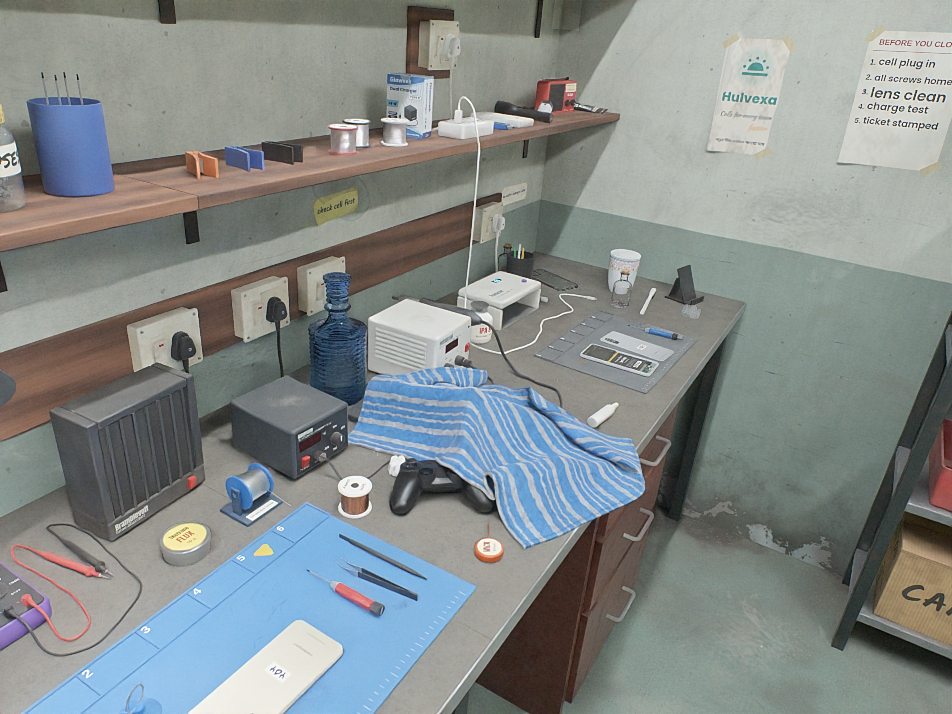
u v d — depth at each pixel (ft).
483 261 6.574
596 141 6.745
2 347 2.997
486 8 5.406
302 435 3.505
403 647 2.692
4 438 3.072
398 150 3.979
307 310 4.421
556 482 3.574
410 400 3.945
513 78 6.071
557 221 7.257
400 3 4.542
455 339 4.548
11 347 3.030
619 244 6.988
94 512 3.046
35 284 3.041
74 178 2.589
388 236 5.087
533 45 6.206
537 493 3.481
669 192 6.548
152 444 3.141
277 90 3.878
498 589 3.014
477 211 6.041
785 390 6.624
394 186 5.052
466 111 5.582
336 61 4.200
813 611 6.511
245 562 3.040
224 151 3.601
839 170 5.757
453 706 2.566
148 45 3.167
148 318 3.525
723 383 6.923
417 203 5.364
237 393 4.290
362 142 3.967
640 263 6.941
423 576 3.017
